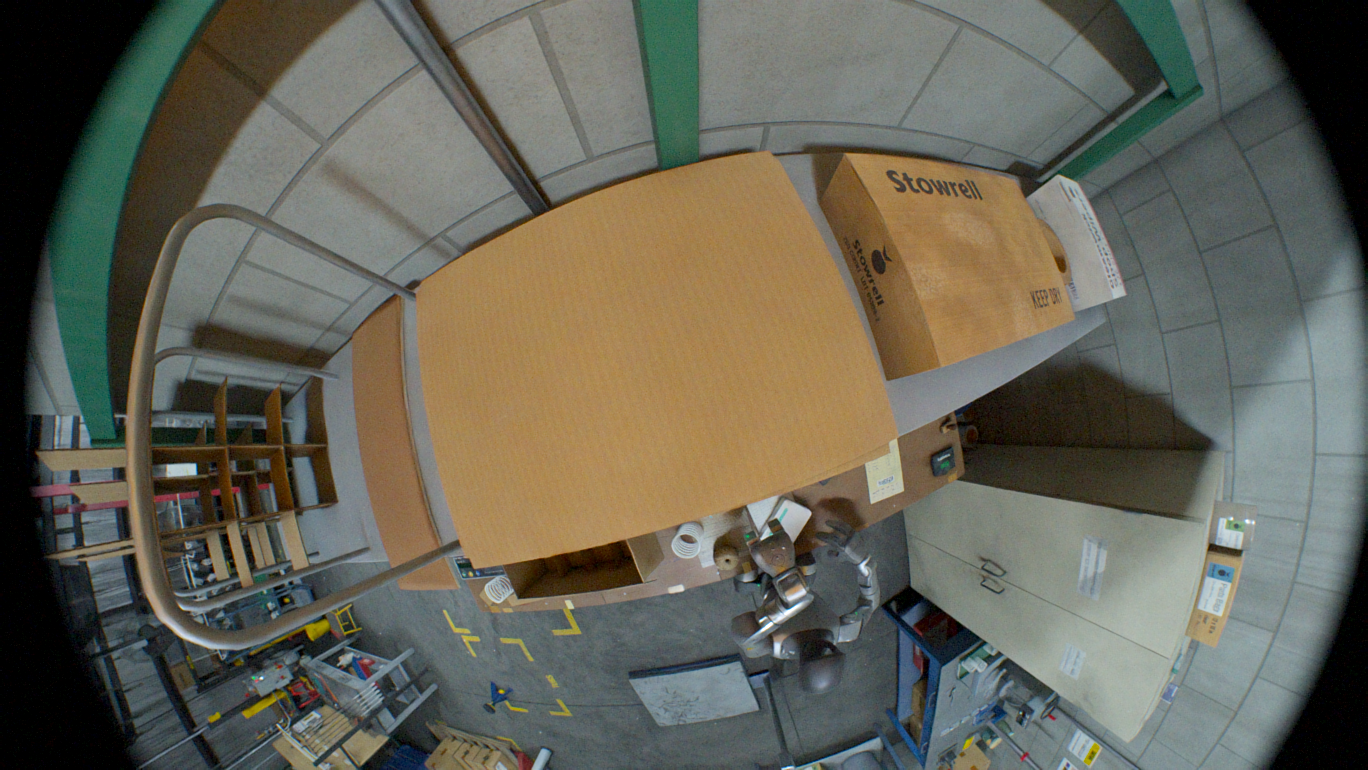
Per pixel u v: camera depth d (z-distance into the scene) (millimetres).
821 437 246
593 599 995
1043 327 214
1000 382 301
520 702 1726
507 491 242
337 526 284
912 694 1538
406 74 85
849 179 238
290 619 51
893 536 1846
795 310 252
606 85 193
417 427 296
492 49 108
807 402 247
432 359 250
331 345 317
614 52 157
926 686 1456
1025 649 624
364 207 171
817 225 311
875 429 246
